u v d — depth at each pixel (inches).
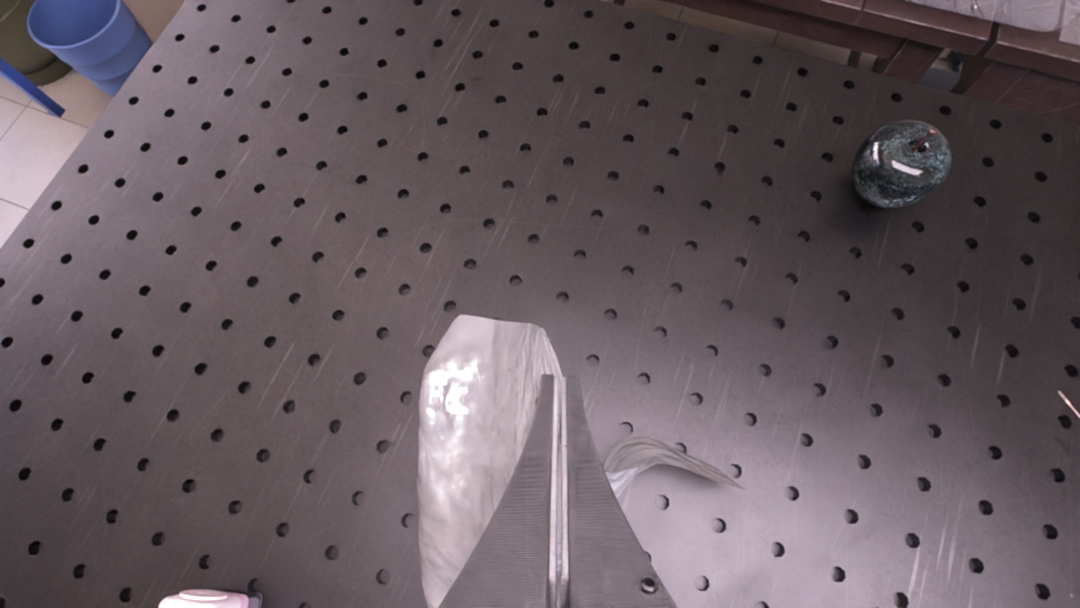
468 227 24.56
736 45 26.90
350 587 20.27
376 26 28.33
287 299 23.91
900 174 21.04
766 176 24.66
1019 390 21.29
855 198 24.10
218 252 24.77
